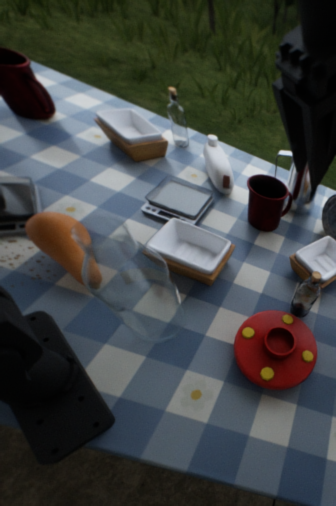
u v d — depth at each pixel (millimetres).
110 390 268
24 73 412
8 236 325
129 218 400
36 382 213
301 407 318
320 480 280
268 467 272
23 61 428
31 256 321
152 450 251
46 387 226
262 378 297
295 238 492
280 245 469
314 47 165
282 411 308
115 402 264
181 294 354
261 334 327
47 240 284
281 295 406
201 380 300
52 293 305
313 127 184
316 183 251
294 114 220
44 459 218
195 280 374
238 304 373
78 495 735
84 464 774
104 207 397
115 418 257
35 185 371
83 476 759
